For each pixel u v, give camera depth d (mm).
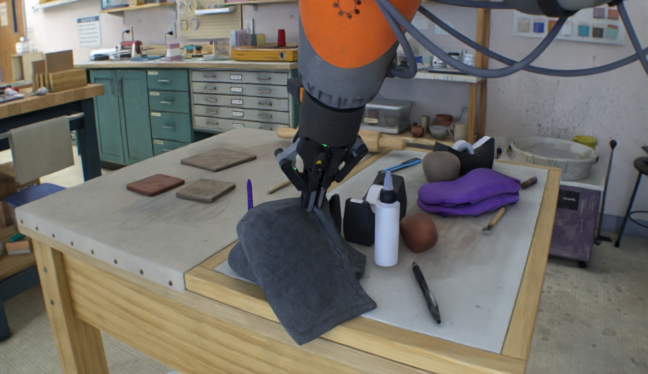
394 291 631
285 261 597
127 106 3855
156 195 982
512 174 1086
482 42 2785
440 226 821
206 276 673
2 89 2118
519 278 650
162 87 3587
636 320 1982
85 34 4919
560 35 2753
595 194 2317
